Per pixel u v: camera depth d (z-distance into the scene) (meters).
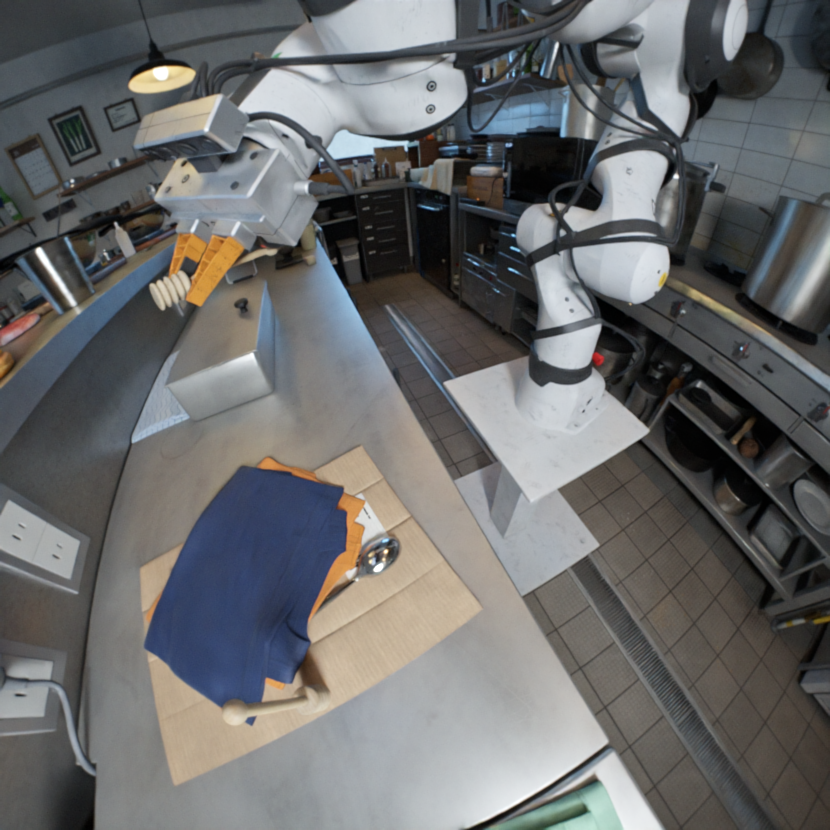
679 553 0.917
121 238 0.651
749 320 0.577
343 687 0.170
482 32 1.137
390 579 0.231
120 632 0.174
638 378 1.117
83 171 1.119
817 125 0.385
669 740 0.504
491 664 0.184
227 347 0.365
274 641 0.177
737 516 0.808
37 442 0.182
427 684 0.176
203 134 0.098
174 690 0.149
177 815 0.088
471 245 1.914
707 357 0.744
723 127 0.638
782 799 0.292
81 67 0.686
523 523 0.998
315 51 0.129
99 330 0.297
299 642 0.178
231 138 0.110
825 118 0.358
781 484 0.615
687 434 1.088
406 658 0.187
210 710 0.145
